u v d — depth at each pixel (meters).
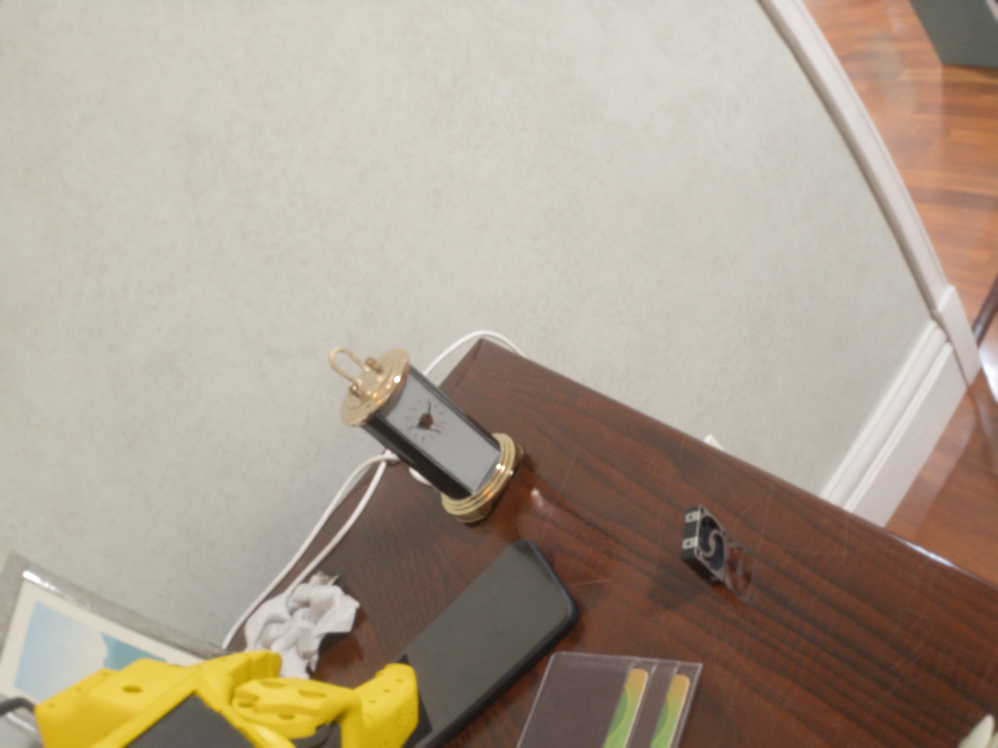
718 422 0.932
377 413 0.385
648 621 0.303
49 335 0.588
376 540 0.503
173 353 0.642
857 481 1.069
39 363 0.589
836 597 0.248
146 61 0.569
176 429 0.658
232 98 0.611
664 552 0.323
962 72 1.674
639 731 0.264
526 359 0.523
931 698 0.193
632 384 0.860
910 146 1.676
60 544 0.629
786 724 0.227
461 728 0.328
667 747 0.251
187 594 0.696
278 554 0.728
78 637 0.413
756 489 0.309
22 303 0.571
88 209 0.580
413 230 0.711
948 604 0.211
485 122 0.715
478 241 0.741
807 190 0.911
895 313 1.046
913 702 0.197
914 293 1.059
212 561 0.700
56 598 0.427
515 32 0.704
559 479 0.410
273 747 0.112
